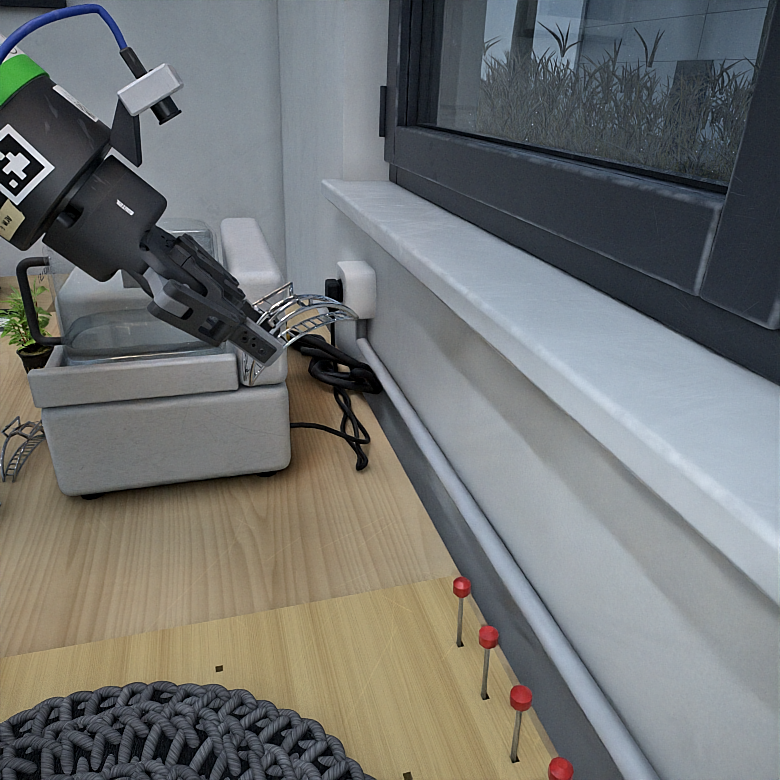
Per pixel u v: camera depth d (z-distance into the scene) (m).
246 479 0.731
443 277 0.563
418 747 0.414
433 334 0.702
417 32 0.912
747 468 0.283
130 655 0.470
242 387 0.668
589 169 0.503
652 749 0.381
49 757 0.380
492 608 0.611
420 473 0.800
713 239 0.379
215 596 0.563
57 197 0.352
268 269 0.623
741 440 0.307
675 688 0.355
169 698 0.428
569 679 0.435
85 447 0.636
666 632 0.359
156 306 0.378
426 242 0.671
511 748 0.405
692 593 0.335
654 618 0.369
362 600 0.532
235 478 0.732
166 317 0.385
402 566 0.609
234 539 0.635
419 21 0.906
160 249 0.411
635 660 0.391
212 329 0.416
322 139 1.220
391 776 0.395
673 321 0.446
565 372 0.380
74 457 0.638
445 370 0.676
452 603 0.533
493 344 0.473
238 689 0.434
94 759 0.384
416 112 0.964
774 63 0.322
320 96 1.200
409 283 0.770
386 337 0.898
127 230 0.382
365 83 1.016
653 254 0.429
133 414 0.636
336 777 0.380
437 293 0.580
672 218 0.408
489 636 0.418
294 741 0.401
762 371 0.375
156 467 0.671
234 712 0.420
